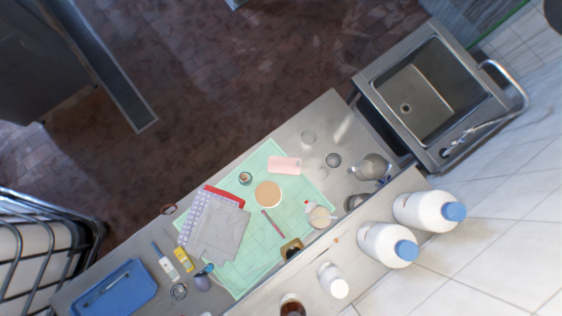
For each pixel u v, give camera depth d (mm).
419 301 612
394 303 669
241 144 2283
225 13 2437
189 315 1261
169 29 2419
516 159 914
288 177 1339
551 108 1109
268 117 2312
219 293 1273
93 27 2424
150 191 2235
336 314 807
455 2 2443
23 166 2265
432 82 1669
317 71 2364
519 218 631
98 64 2388
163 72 2367
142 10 2444
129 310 1261
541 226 560
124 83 2365
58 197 2231
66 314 1264
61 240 1777
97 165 2264
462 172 1157
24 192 2237
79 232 1887
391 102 1681
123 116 2317
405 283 713
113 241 2184
